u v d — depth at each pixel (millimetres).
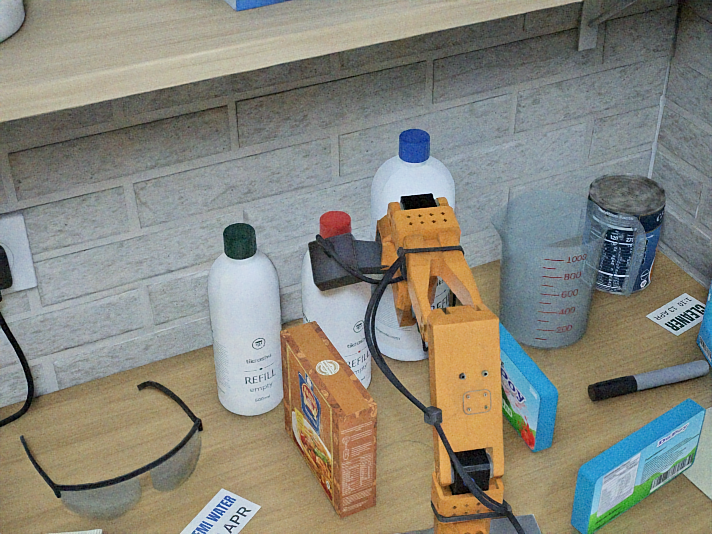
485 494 879
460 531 913
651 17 1273
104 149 1056
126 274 1143
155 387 1147
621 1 1164
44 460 1095
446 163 1255
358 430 979
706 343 1202
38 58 769
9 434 1124
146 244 1134
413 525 1028
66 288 1120
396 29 838
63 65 760
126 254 1130
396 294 1041
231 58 789
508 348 1111
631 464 1000
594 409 1152
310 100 1129
